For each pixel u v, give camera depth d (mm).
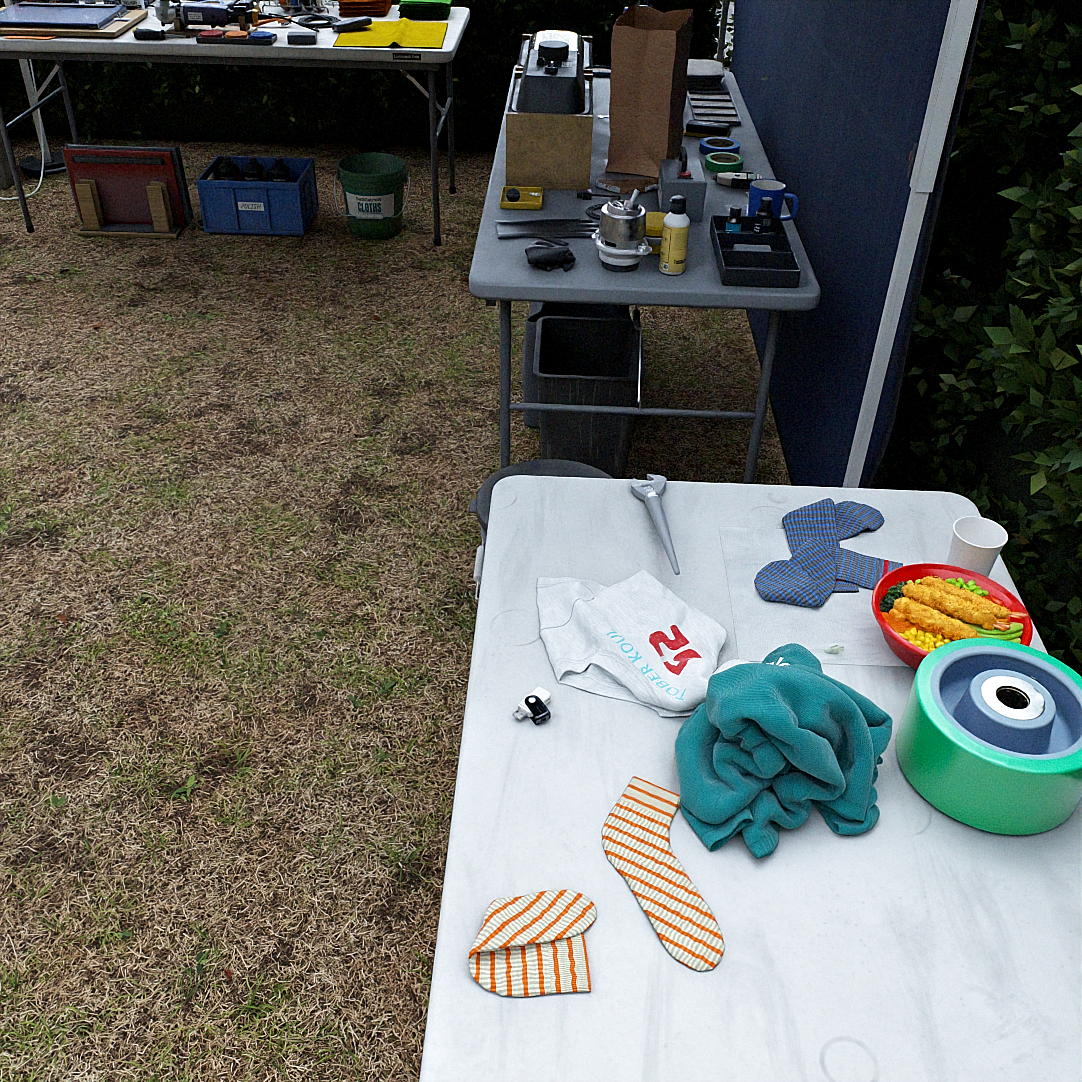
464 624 2498
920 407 2766
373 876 1963
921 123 1940
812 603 1433
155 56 3841
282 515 2829
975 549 1405
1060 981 1021
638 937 1049
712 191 2708
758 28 3730
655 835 1139
